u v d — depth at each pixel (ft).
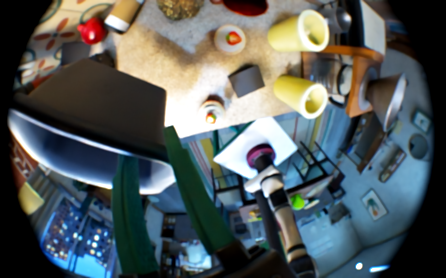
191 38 0.715
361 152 4.711
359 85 0.391
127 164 0.222
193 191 0.181
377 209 2.500
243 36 0.626
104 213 3.751
